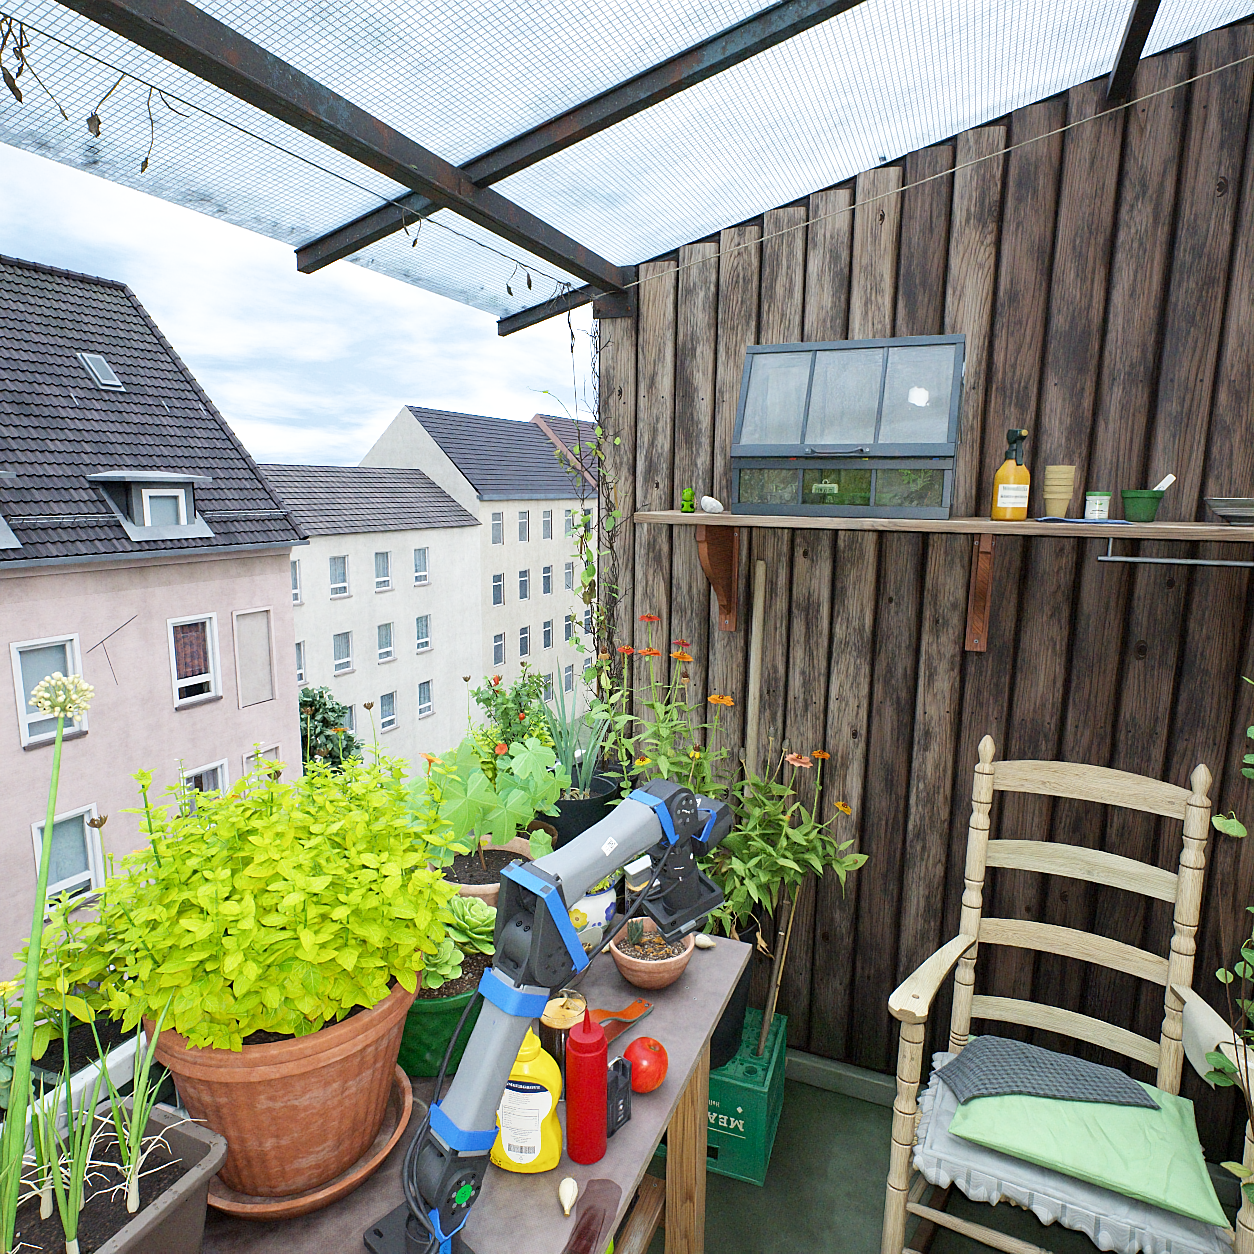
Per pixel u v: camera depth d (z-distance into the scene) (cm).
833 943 224.8
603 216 188.9
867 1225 188.1
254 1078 92.5
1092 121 174.0
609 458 228.6
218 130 126.9
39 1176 85.9
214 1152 90.7
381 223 161.7
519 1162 106.5
